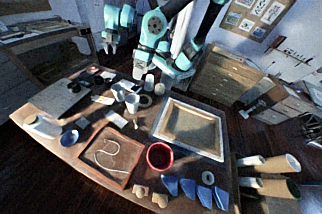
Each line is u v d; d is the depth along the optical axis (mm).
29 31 868
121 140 427
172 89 1927
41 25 1111
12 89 840
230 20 1407
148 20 246
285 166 344
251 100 1878
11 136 870
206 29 478
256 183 373
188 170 403
